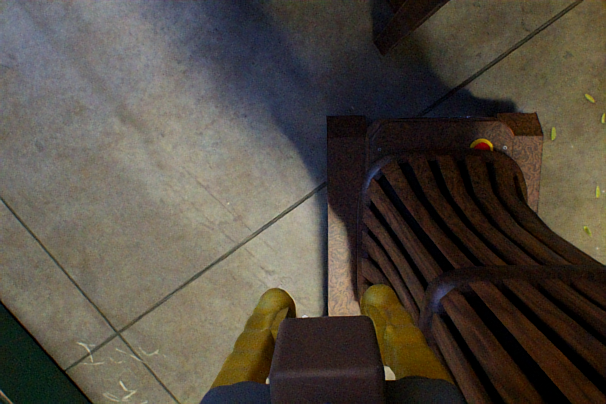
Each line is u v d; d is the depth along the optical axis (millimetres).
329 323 155
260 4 1097
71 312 1256
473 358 454
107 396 1301
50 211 1204
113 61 1129
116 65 1131
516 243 656
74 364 1289
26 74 1140
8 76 1141
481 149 940
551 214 1176
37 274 1237
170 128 1157
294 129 1150
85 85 1141
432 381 156
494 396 398
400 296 705
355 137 1020
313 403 129
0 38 1125
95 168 1180
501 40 1100
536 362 353
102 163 1177
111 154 1172
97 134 1163
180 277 1230
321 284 1225
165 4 1102
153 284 1235
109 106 1150
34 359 1225
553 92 1120
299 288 1228
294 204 1190
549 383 363
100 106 1150
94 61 1130
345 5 1093
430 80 1121
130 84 1139
